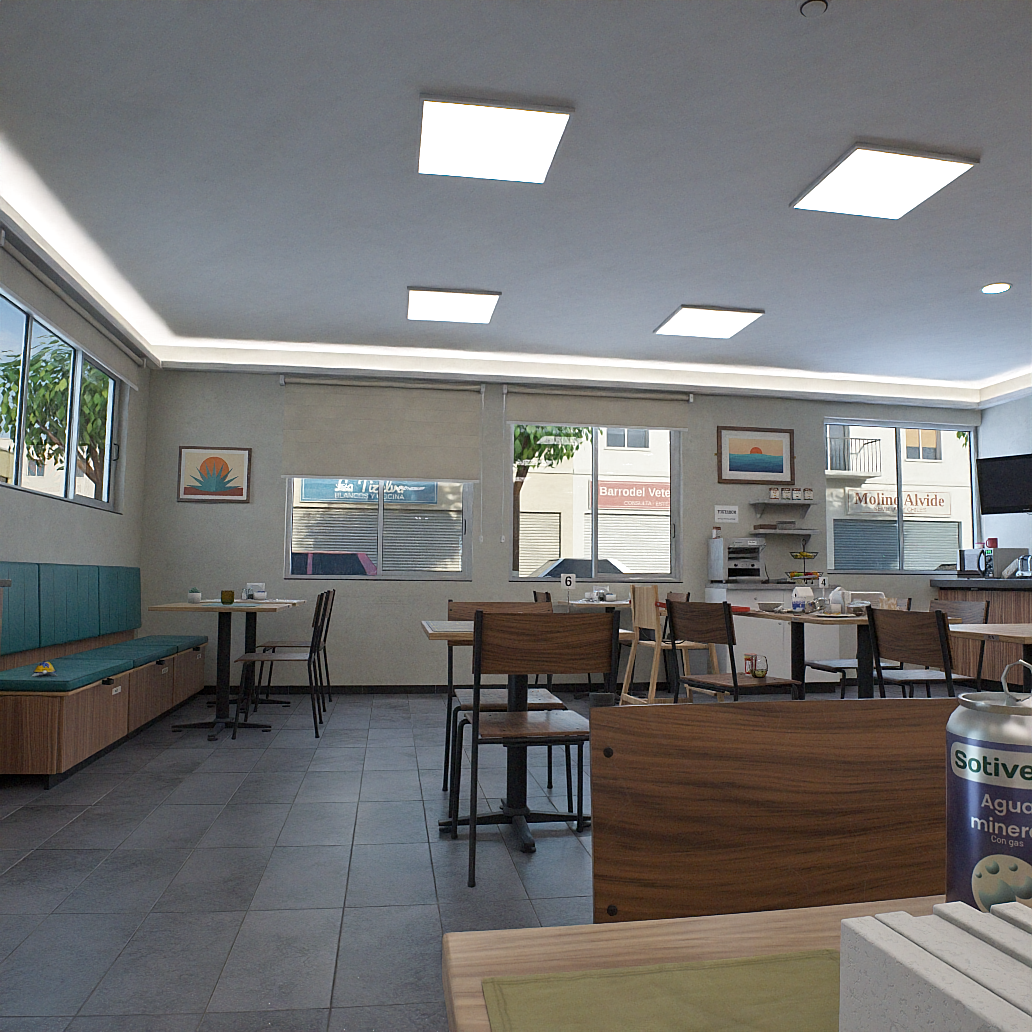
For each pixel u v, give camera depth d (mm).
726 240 4317
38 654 4324
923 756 698
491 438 6736
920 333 5864
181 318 5700
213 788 3467
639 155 3449
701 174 3604
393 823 3028
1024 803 346
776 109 3073
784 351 6416
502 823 2969
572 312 5550
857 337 6002
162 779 3593
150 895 2268
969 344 6103
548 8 2530
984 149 3299
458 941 393
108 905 2183
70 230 4195
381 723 5128
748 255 4514
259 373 6458
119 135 3271
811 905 661
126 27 2594
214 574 6303
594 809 643
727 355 6562
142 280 4947
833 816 681
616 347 6382
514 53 2764
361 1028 1611
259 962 1887
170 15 2543
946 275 4723
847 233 4186
